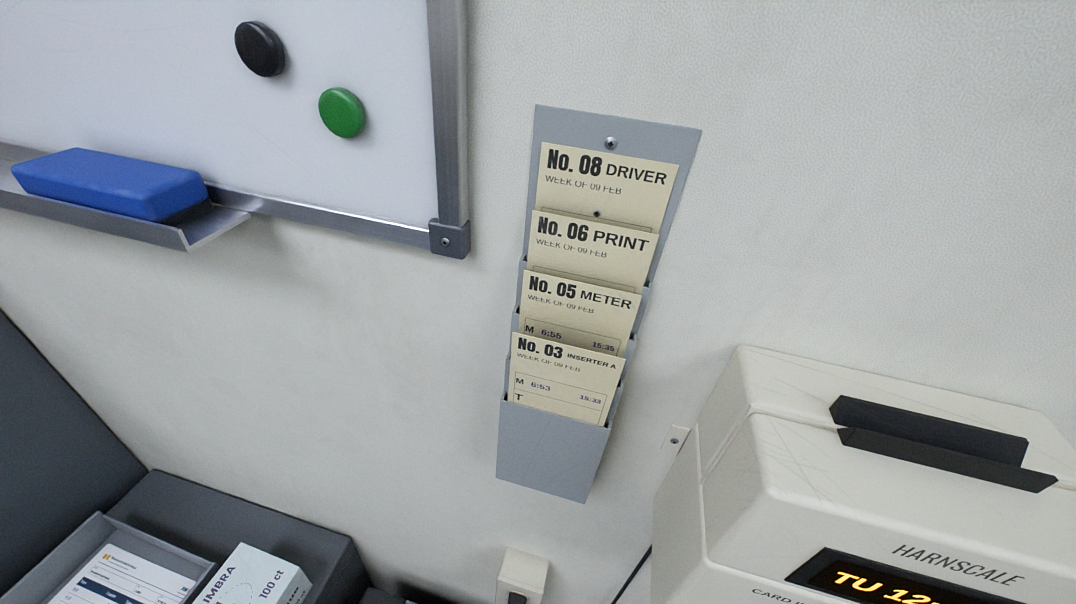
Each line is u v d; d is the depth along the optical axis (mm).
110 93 310
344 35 242
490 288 341
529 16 222
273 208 329
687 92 224
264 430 615
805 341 295
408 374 440
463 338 385
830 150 223
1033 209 215
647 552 519
